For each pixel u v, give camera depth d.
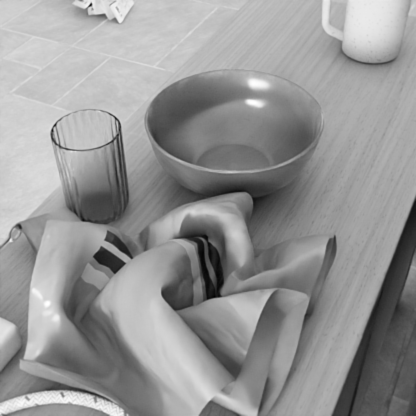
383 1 0.781
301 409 0.472
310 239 0.519
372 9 0.792
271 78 0.689
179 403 0.442
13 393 0.489
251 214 0.581
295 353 0.509
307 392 0.482
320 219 0.624
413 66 0.837
